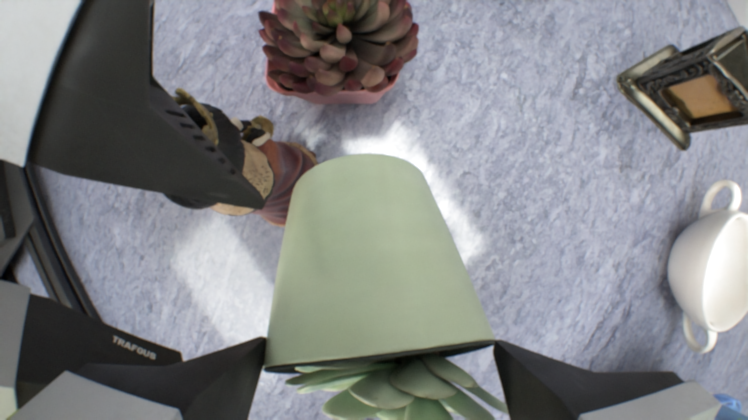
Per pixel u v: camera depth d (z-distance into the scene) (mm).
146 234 250
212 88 243
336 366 101
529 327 252
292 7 154
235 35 241
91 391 53
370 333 94
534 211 247
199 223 249
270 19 159
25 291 73
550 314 251
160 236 250
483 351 253
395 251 112
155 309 254
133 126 52
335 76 148
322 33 148
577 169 245
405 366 108
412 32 153
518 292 250
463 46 240
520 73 241
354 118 244
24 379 53
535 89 242
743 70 150
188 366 80
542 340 252
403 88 243
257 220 249
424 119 244
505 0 238
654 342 253
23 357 58
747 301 185
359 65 162
